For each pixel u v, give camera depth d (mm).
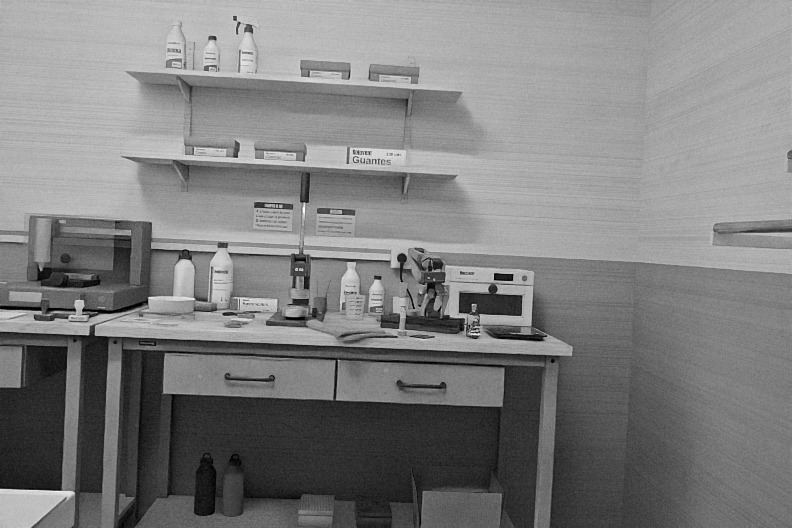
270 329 2320
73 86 2931
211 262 2850
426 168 3010
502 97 3020
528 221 3035
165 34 2946
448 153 3013
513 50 3019
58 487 2957
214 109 2961
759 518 2062
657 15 2969
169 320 2420
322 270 2996
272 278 2986
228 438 2989
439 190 3014
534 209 3036
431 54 3002
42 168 2931
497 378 2294
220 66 2959
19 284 2591
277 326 2406
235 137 2967
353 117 2990
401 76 2823
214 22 2955
